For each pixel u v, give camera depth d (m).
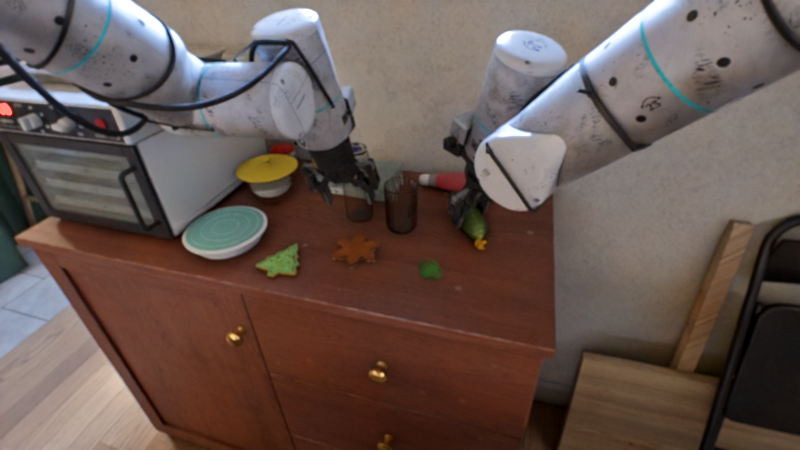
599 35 0.778
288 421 0.971
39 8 0.330
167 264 0.759
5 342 1.668
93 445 1.310
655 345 1.143
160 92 0.458
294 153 1.051
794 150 0.788
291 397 0.902
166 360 0.998
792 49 0.259
